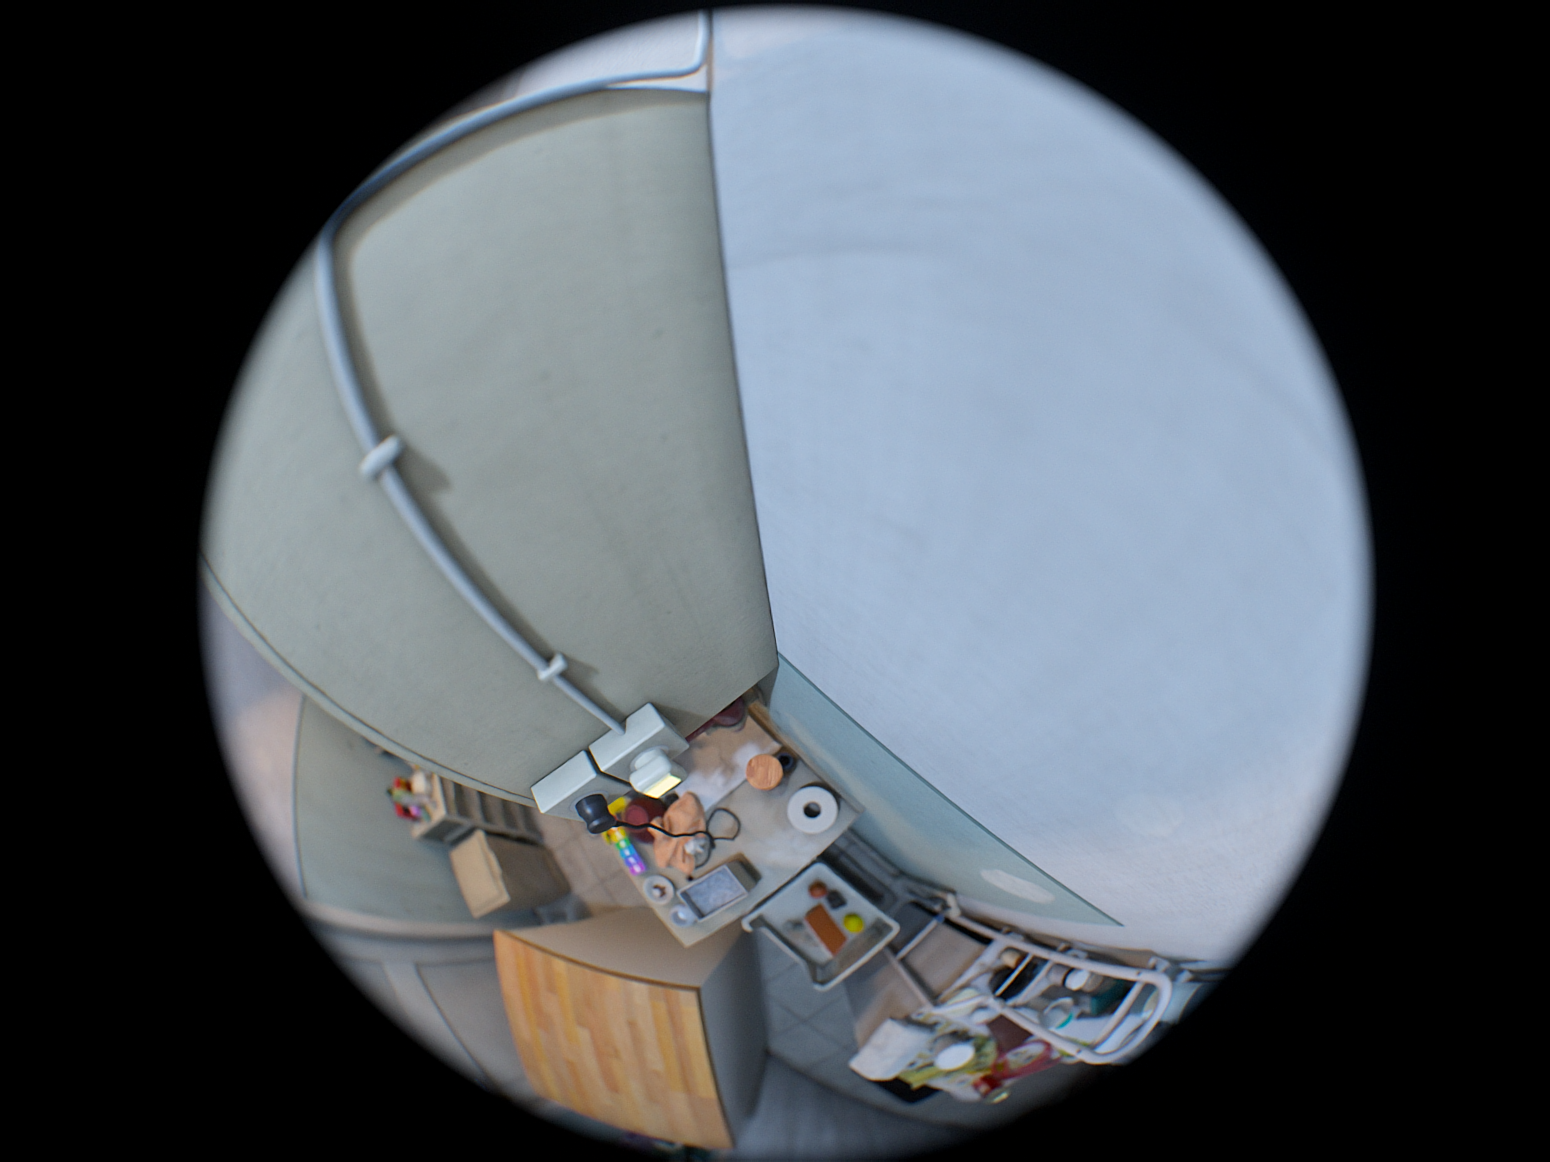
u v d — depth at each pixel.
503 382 0.099
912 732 0.285
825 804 0.650
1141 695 0.090
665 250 0.106
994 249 0.055
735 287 0.141
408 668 0.115
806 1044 0.498
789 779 0.778
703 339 0.157
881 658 0.257
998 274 0.061
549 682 0.211
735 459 0.229
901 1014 0.324
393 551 0.090
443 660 0.135
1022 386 0.082
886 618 0.223
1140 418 0.054
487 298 0.067
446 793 0.772
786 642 0.406
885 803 0.512
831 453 0.175
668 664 0.304
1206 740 0.057
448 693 0.144
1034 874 0.234
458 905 0.496
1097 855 0.139
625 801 0.731
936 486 0.137
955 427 0.113
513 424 0.115
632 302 0.117
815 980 0.585
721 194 0.093
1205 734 0.058
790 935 0.800
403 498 0.081
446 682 0.141
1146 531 0.069
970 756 0.229
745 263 0.124
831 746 0.541
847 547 0.213
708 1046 0.232
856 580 0.226
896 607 0.208
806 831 0.611
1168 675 0.075
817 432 0.173
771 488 0.241
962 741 0.228
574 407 0.134
